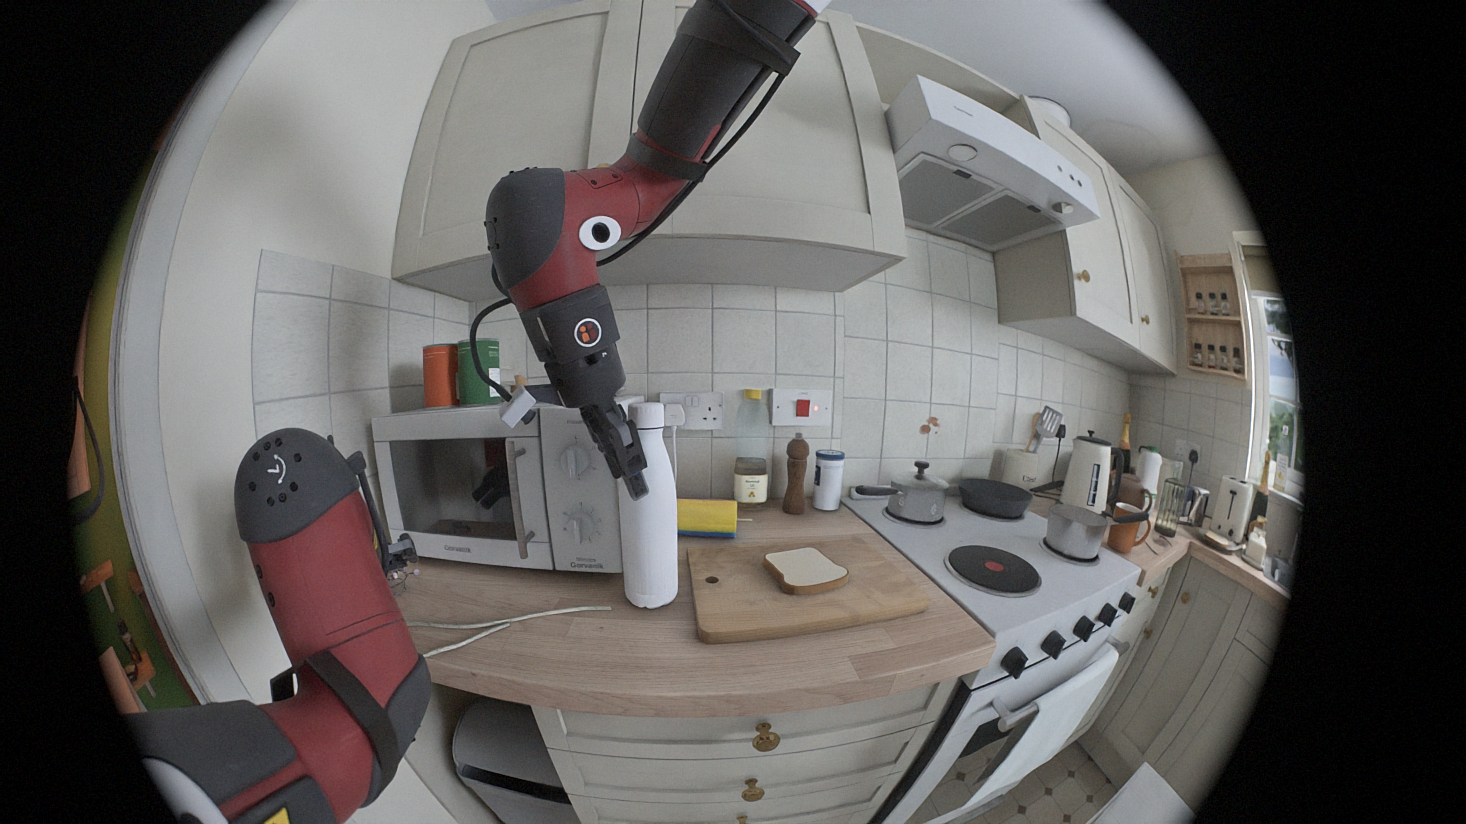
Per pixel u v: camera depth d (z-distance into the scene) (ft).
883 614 1.299
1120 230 1.360
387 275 1.625
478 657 1.096
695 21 0.477
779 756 1.282
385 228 1.487
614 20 1.244
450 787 1.706
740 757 1.288
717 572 1.684
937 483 2.212
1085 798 1.073
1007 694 1.140
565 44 1.313
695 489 2.976
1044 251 1.800
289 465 0.390
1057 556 1.501
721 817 1.464
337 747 0.238
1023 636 1.076
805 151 1.541
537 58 1.336
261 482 0.342
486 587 1.571
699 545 2.129
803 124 1.494
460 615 1.325
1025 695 1.161
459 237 1.621
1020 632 1.068
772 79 1.413
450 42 1.173
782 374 2.782
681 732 1.265
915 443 2.886
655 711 1.040
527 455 1.578
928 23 1.220
